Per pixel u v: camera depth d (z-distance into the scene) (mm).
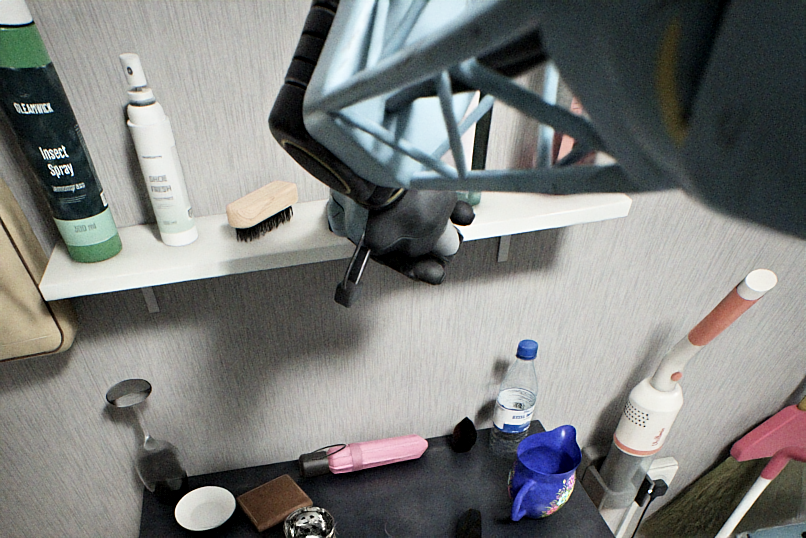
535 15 141
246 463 1089
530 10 142
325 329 904
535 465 942
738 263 939
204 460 1067
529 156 763
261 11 625
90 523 1146
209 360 913
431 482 1008
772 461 1135
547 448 906
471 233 679
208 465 1078
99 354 877
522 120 732
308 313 879
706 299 978
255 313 866
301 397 994
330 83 277
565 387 1074
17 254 669
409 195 459
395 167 304
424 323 924
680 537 1390
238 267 666
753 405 1194
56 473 1037
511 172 229
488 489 986
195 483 1051
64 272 667
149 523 991
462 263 859
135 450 1025
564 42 139
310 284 846
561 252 871
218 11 621
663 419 975
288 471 1055
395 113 291
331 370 962
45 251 756
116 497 1103
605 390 1096
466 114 630
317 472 1012
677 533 1352
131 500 1115
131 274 653
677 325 1008
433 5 276
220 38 633
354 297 515
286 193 684
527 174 220
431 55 182
